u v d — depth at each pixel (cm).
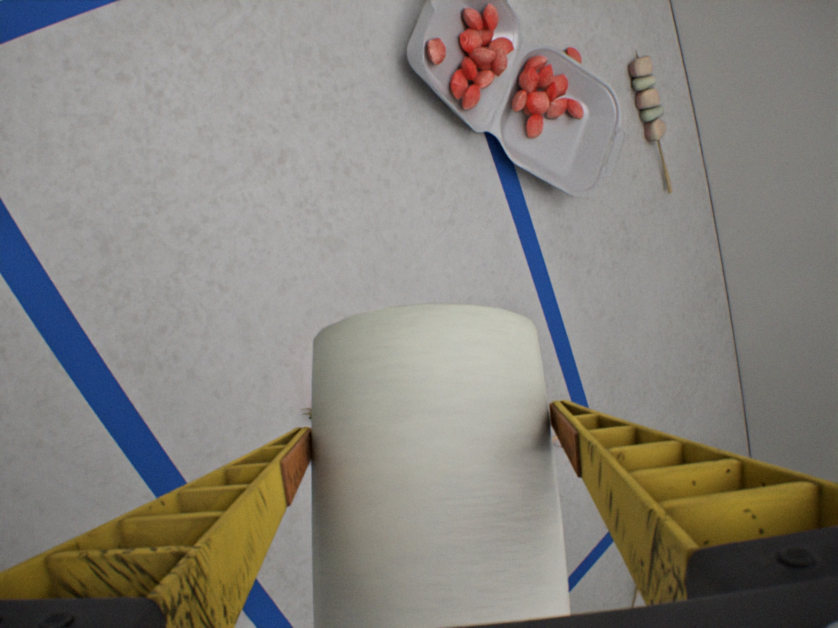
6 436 37.3
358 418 15.3
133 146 39.7
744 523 9.2
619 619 5.5
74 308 38.9
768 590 5.5
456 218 56.9
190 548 9.7
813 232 74.8
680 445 12.3
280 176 46.2
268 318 47.3
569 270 67.3
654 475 10.8
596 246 69.6
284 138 46.0
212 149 42.9
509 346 16.0
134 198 40.2
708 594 7.0
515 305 63.0
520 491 14.8
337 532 15.0
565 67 58.9
